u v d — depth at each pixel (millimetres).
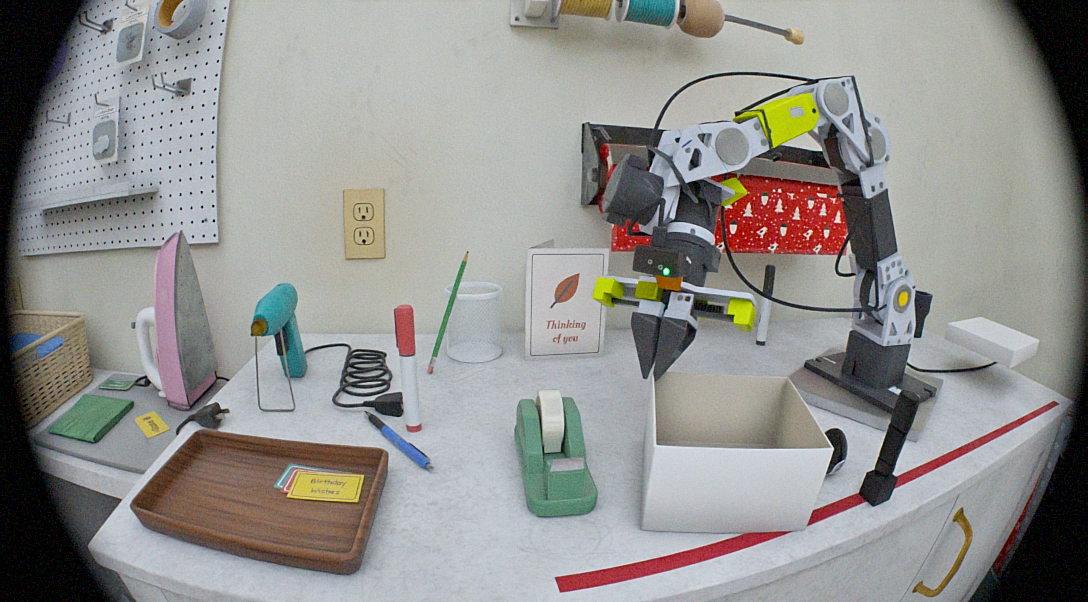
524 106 752
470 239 787
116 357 711
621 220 481
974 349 527
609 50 750
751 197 705
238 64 648
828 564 322
